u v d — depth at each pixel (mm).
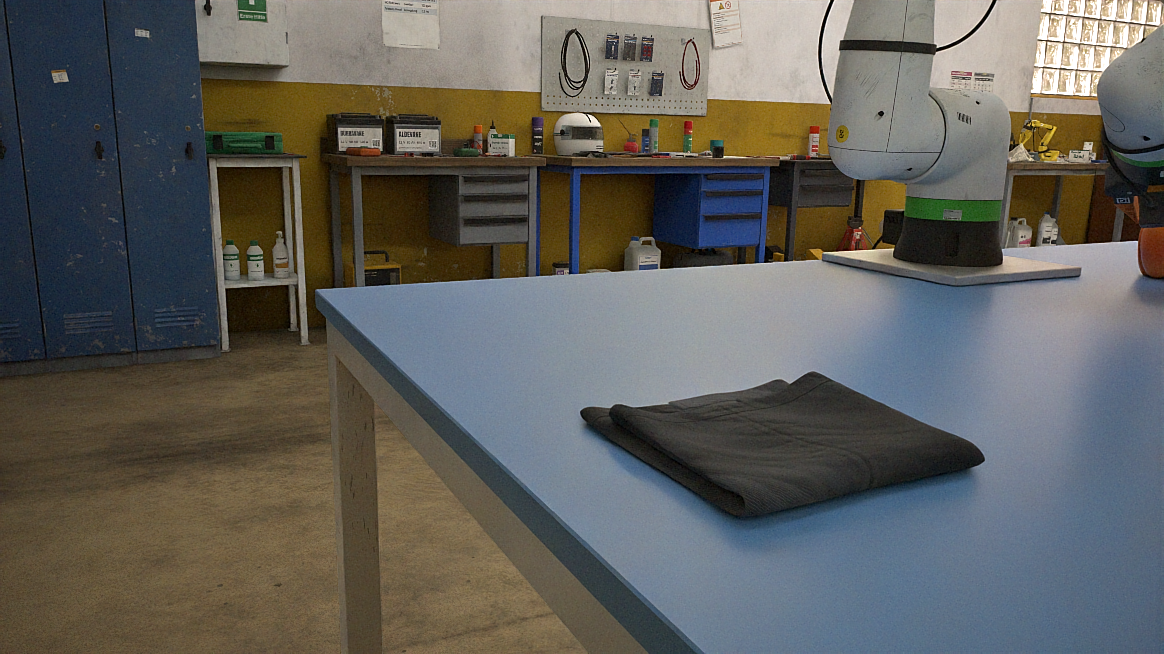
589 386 675
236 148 3899
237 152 3904
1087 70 7008
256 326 4364
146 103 3513
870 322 931
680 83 5157
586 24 4816
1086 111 6861
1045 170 5890
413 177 4569
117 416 3040
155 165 3572
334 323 965
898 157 1167
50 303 3502
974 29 1243
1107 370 750
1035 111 6599
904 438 514
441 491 2452
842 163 1193
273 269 4149
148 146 3546
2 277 3411
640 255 4973
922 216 1288
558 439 557
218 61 3876
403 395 709
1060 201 6939
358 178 3881
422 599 1883
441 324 885
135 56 3463
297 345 4088
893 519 448
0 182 3346
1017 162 5917
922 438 513
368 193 4481
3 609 1816
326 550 2095
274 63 3980
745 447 518
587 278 1185
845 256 1350
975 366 756
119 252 3576
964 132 1199
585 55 4748
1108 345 843
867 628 347
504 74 4678
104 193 3510
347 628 1117
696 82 5108
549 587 486
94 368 3639
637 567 393
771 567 395
